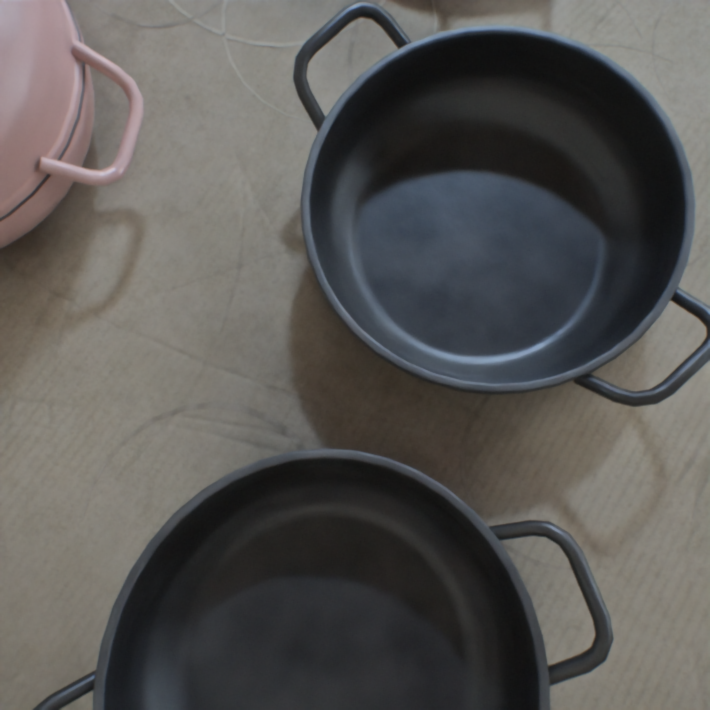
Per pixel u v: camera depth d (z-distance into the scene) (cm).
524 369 50.7
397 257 53.7
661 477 50.6
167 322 53.2
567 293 53.0
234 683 47.5
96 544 49.8
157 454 51.1
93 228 54.7
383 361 52.4
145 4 58.6
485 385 45.2
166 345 52.8
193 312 53.3
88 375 52.3
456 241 53.9
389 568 48.9
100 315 53.3
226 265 54.1
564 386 52.0
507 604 45.4
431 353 51.9
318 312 53.3
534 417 51.5
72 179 48.1
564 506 50.2
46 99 46.4
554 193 54.7
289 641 48.0
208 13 58.5
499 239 53.9
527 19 58.8
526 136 55.6
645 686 47.8
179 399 51.9
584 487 50.4
